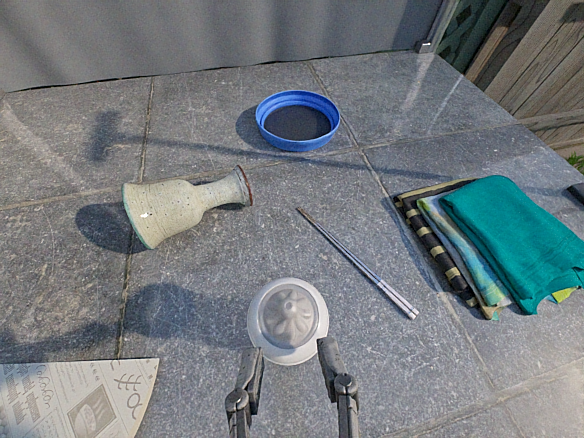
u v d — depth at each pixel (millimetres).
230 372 277
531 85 1219
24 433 238
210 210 400
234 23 581
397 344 297
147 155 467
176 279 335
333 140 503
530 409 263
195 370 277
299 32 631
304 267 349
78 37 534
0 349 284
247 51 638
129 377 264
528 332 307
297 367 281
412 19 681
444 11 649
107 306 314
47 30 508
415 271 349
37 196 408
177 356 285
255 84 615
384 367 283
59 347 287
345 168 459
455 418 258
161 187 316
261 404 262
